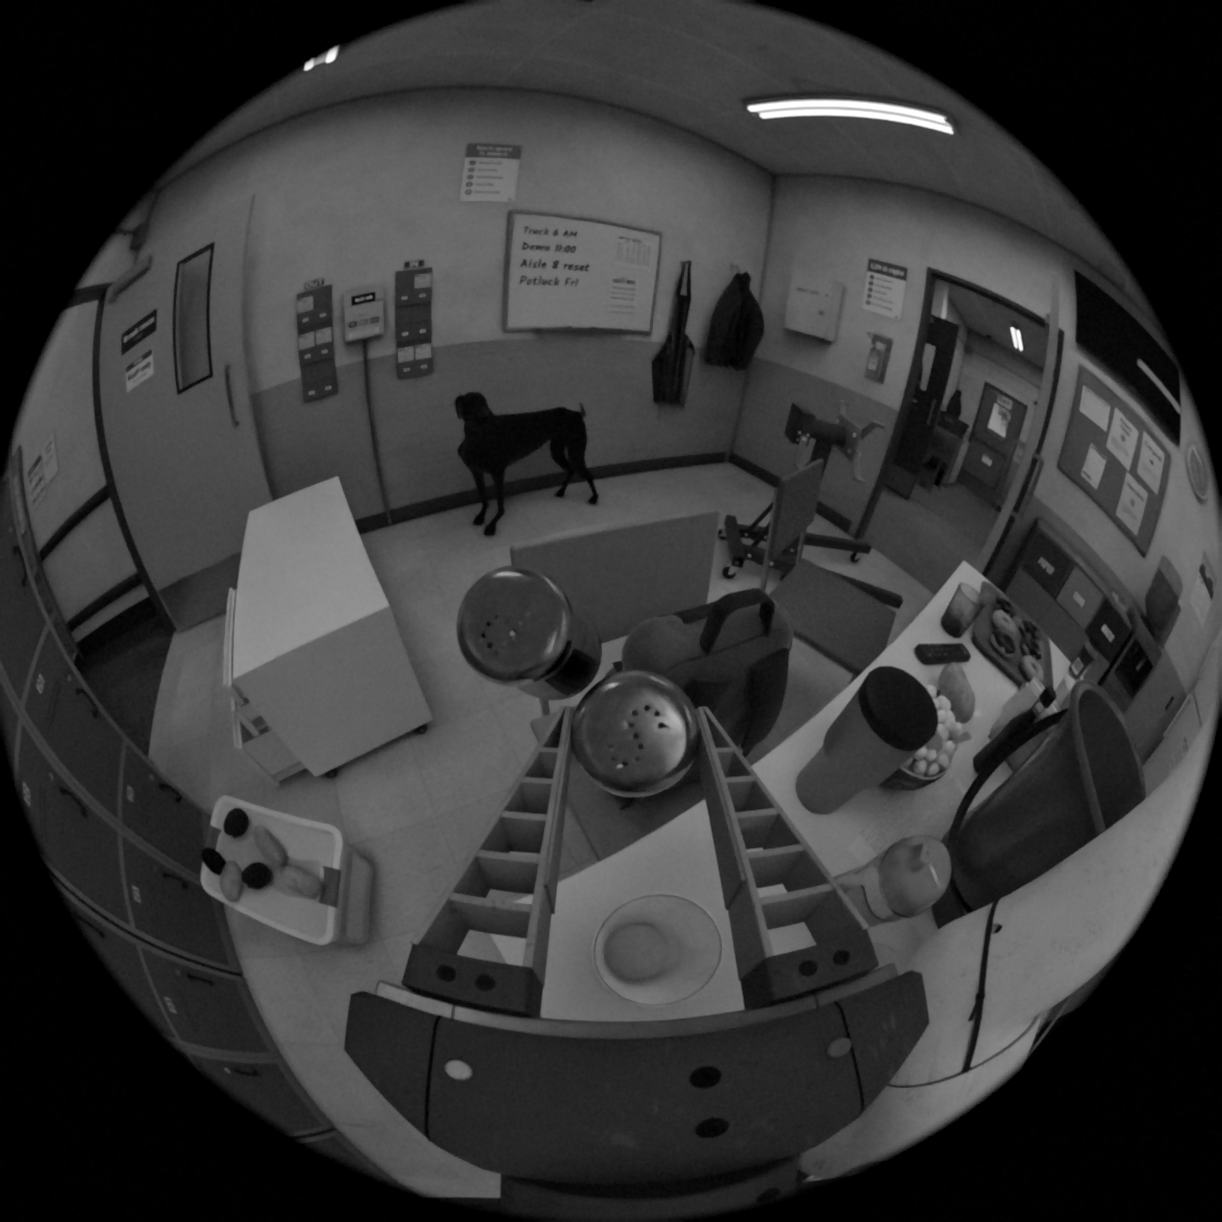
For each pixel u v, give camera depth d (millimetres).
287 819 662
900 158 579
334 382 1469
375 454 1841
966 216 667
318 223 840
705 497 2725
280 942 538
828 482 2604
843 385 2188
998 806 241
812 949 60
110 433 518
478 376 1910
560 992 234
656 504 2558
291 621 799
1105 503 767
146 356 498
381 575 1798
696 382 2679
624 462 2824
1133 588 646
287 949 532
